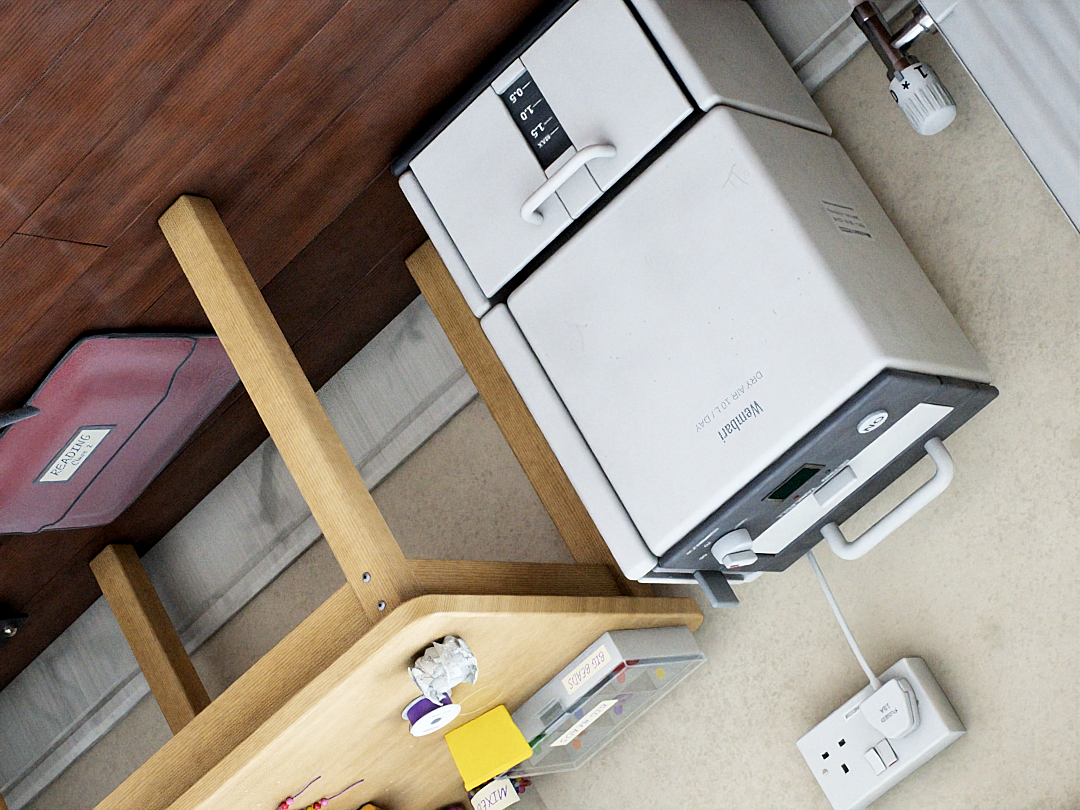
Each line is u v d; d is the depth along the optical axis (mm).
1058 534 2715
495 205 2753
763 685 2893
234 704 2663
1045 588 2721
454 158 2783
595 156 2660
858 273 2602
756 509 2625
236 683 2663
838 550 2752
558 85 2717
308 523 3217
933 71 2736
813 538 2777
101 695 3385
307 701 2563
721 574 2751
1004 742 2738
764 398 2581
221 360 3007
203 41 2519
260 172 2757
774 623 2888
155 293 2854
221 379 3046
